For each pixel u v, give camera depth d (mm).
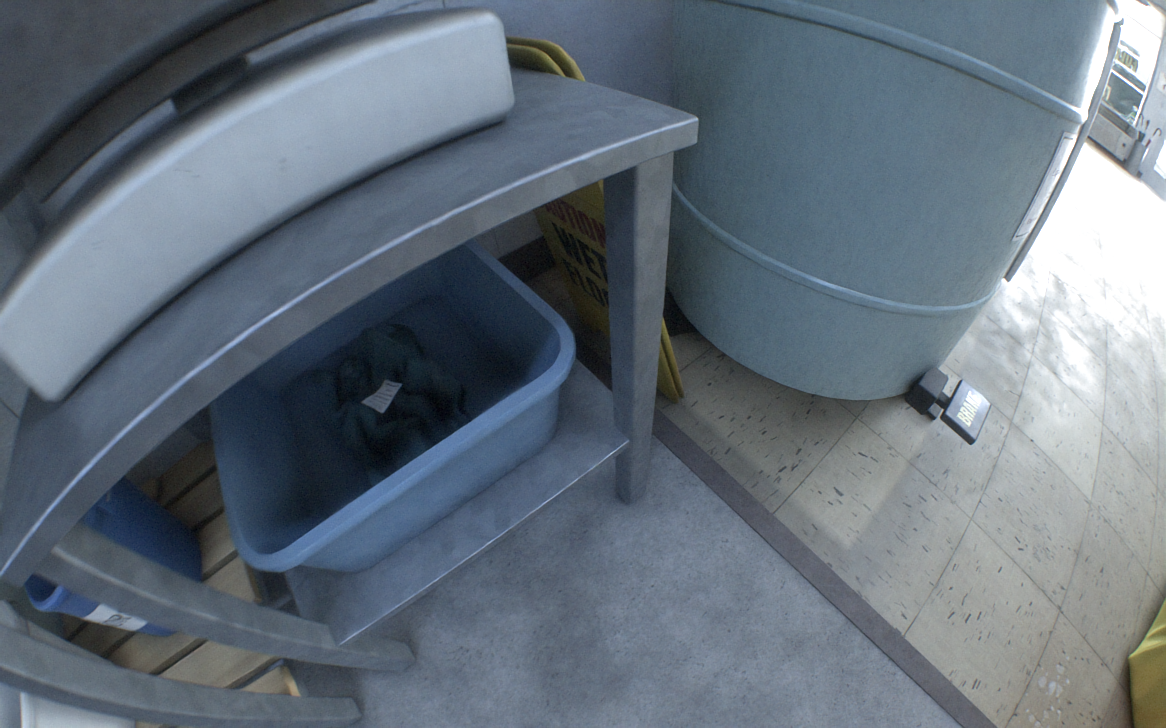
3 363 251
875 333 540
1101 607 426
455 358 597
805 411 769
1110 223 1358
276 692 376
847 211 429
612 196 277
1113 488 565
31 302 89
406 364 526
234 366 145
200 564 467
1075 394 731
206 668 377
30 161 74
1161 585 379
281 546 347
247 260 174
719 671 523
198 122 125
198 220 148
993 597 513
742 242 562
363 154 190
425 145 212
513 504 471
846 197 418
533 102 259
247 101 134
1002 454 670
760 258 550
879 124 338
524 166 197
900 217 401
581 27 661
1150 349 796
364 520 347
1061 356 807
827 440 730
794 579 593
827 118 367
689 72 487
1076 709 326
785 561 611
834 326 557
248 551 289
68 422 119
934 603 532
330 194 194
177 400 131
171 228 139
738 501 675
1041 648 430
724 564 618
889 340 544
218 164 140
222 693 268
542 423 454
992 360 813
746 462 717
